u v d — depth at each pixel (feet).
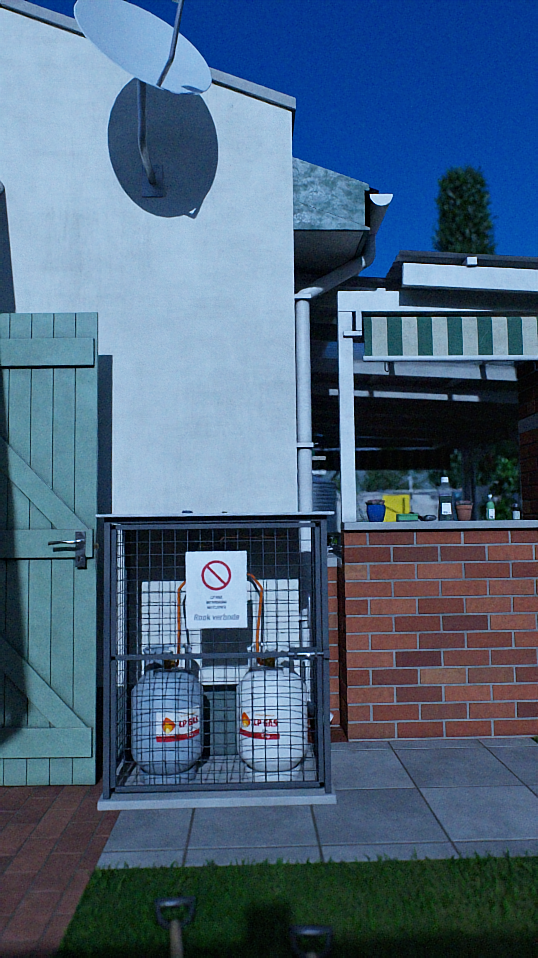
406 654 10.651
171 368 10.069
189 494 9.951
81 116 10.283
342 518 10.927
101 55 10.359
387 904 6.040
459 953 5.343
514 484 33.300
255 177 10.311
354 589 10.693
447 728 10.597
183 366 10.077
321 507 41.446
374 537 10.760
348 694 10.580
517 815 7.827
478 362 17.222
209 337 10.120
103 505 9.898
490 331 11.177
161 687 8.551
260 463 10.018
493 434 27.375
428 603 10.716
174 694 8.513
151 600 9.829
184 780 8.600
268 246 10.245
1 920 5.870
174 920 5.663
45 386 9.191
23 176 10.190
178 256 10.188
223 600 8.353
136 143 10.284
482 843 7.158
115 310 10.099
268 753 8.459
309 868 6.686
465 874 6.537
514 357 11.111
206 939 5.563
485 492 46.134
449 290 11.983
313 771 8.990
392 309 11.188
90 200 10.200
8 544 8.983
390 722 10.586
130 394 10.022
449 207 62.305
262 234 10.255
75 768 8.850
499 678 10.674
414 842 7.209
